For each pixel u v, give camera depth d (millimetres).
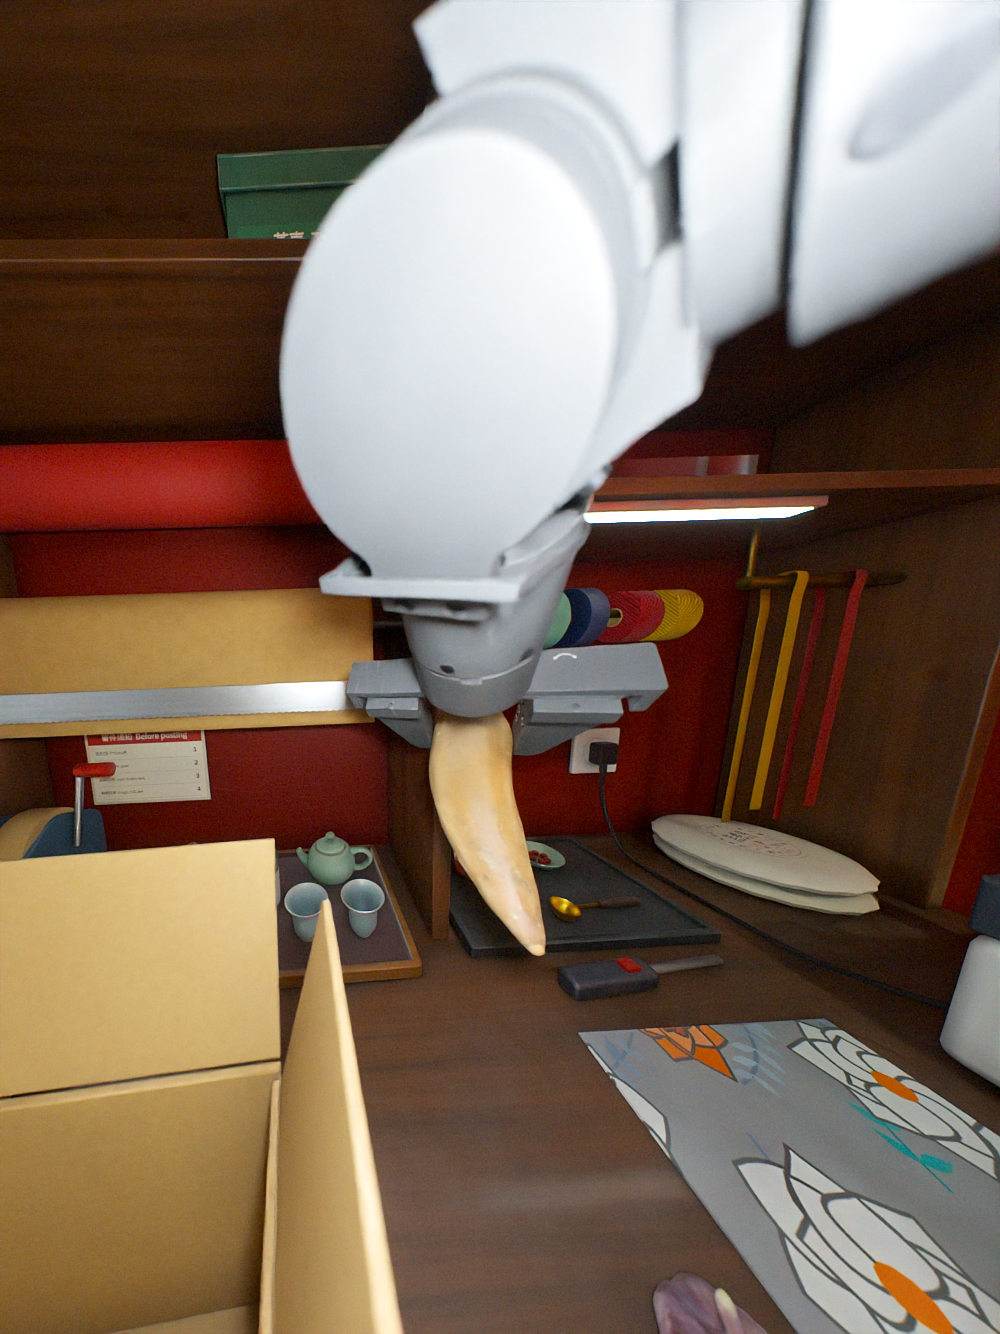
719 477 291
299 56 256
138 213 339
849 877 367
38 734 360
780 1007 275
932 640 359
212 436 443
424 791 358
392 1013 282
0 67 256
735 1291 153
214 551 474
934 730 360
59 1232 136
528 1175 190
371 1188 54
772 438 475
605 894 405
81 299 277
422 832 370
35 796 484
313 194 275
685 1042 251
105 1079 132
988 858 599
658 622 368
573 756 529
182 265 257
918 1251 161
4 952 142
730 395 408
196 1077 133
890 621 384
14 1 231
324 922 112
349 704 340
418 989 302
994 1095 216
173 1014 140
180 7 235
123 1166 134
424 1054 252
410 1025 272
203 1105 133
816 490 298
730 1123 207
